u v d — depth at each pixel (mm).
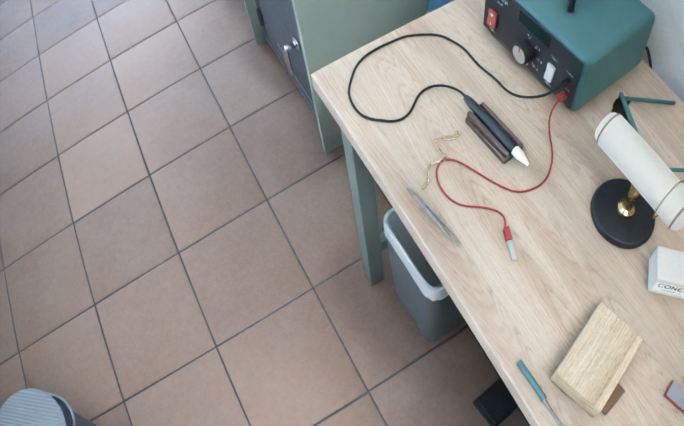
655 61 950
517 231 823
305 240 1742
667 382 682
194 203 1863
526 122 911
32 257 1860
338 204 1784
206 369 1592
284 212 1798
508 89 948
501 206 846
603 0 851
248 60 2136
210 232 1804
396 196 880
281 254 1731
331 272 1681
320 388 1525
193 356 1615
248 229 1787
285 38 1801
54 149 2084
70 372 1638
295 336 1604
